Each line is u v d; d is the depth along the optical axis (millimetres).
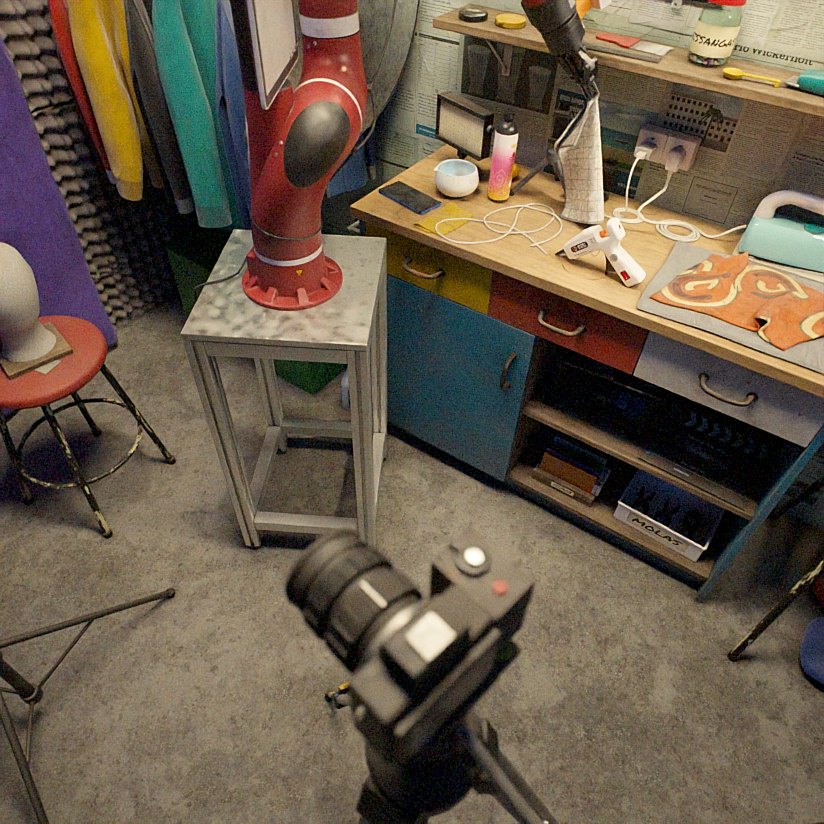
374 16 1436
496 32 1351
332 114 1043
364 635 370
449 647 339
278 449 1981
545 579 1712
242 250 1397
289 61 1059
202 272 2137
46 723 1421
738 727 1456
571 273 1329
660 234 1452
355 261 1378
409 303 1619
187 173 1569
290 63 1067
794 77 1161
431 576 412
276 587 1674
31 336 1463
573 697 1495
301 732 1425
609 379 1528
